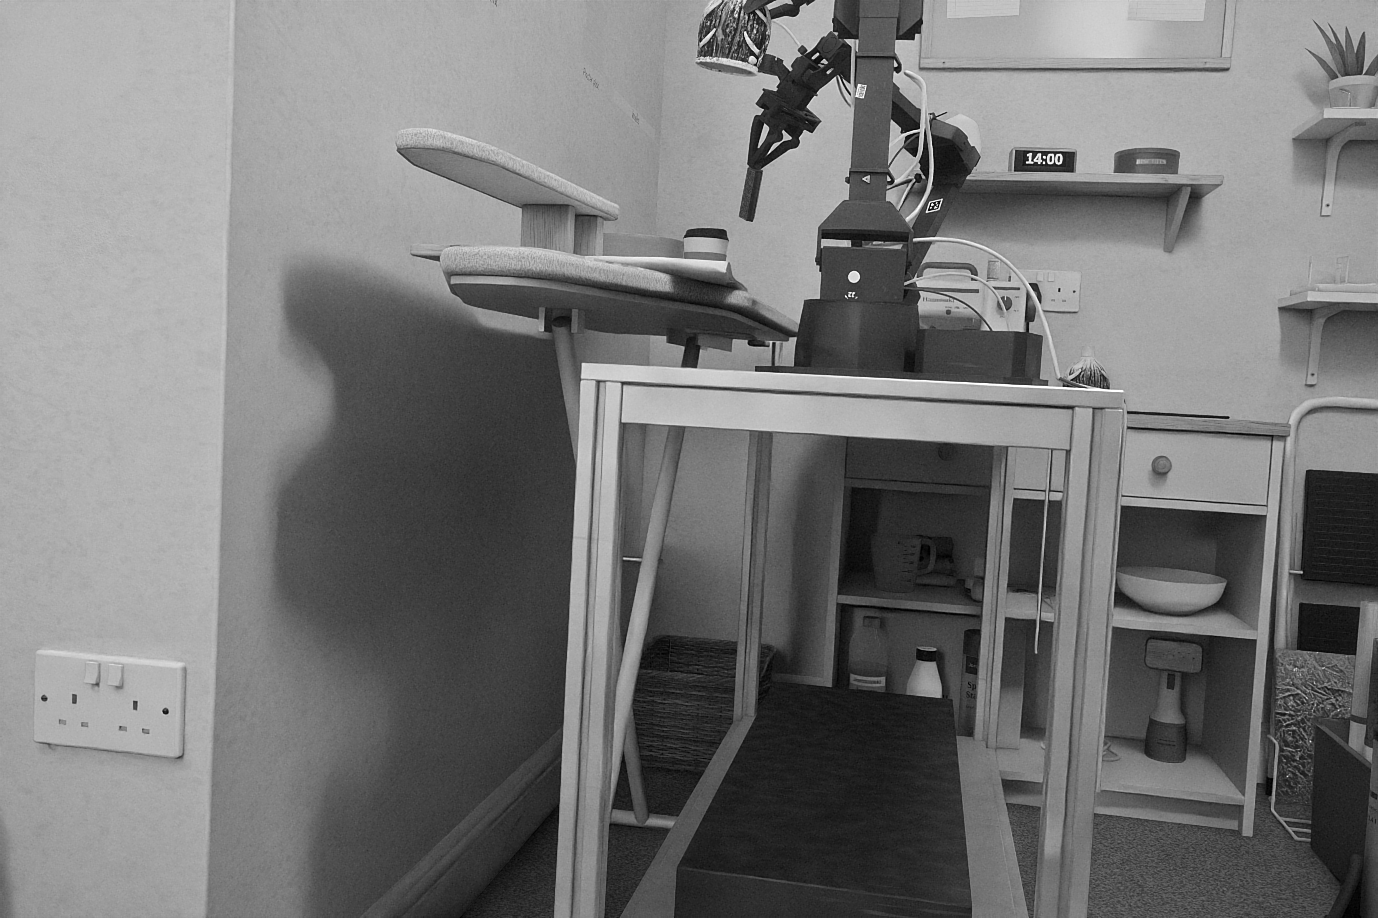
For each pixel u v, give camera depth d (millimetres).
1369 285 2304
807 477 2658
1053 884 1050
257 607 1134
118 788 1093
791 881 1259
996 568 2152
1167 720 2370
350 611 1325
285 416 1162
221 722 1087
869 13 1312
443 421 1550
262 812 1169
